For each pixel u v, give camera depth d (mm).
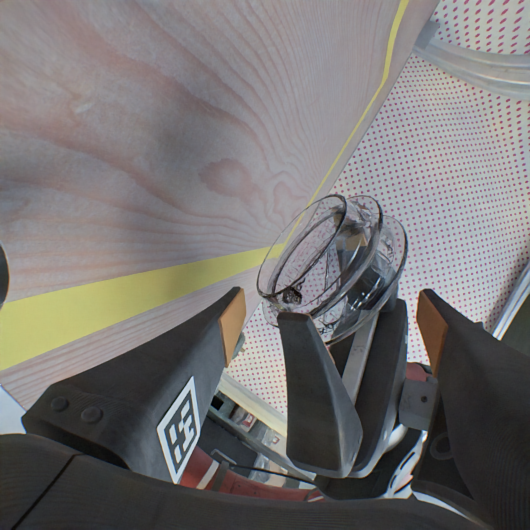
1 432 136
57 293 135
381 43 401
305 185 529
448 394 77
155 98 121
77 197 116
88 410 57
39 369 148
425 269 873
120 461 51
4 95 67
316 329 120
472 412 57
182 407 73
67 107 85
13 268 101
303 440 139
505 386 52
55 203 107
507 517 51
